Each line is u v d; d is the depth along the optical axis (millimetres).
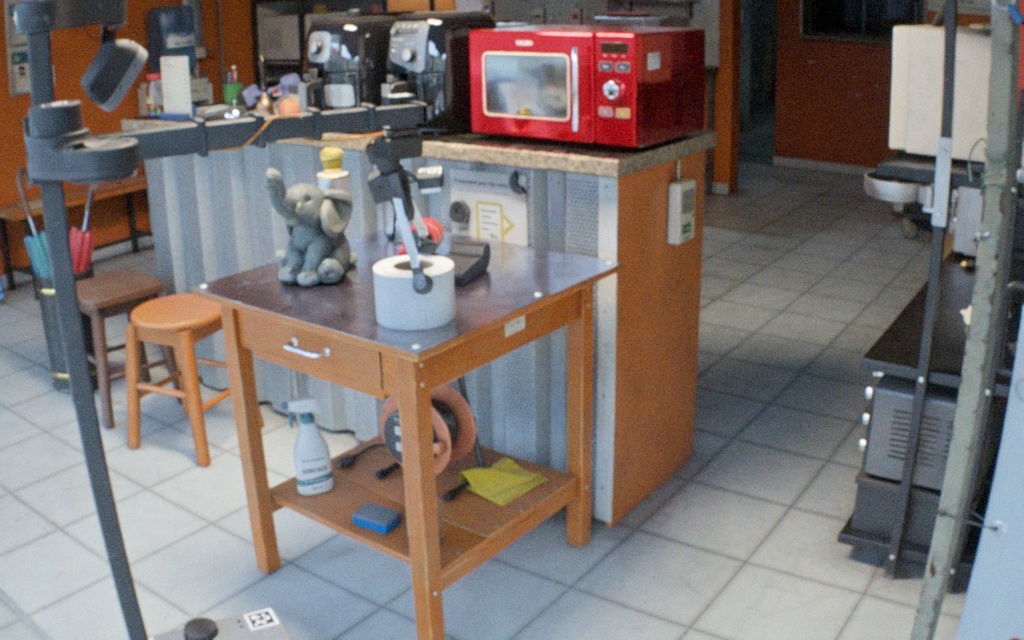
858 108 7052
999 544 1156
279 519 2613
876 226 5659
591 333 2310
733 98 6368
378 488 2351
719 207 6172
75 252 3410
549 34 2343
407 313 1844
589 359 2323
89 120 5044
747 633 2082
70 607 2156
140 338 2913
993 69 1041
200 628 1847
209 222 3272
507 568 2382
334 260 2130
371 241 2502
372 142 1750
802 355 3705
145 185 5004
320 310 1977
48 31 1373
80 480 2794
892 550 2215
